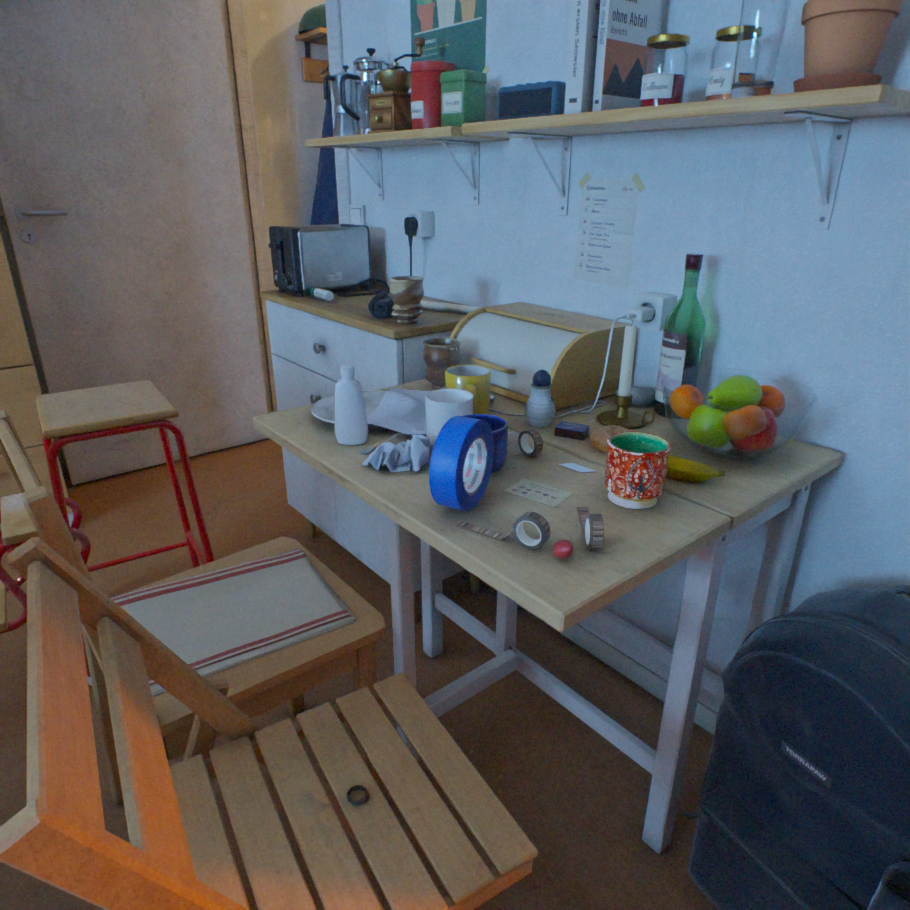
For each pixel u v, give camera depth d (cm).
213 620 111.6
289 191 301.8
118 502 251.6
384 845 74.6
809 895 92.1
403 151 183.0
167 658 79.6
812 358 111.3
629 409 129.4
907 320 99.2
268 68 279.9
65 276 240.1
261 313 297.2
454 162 168.0
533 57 140.8
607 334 129.9
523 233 155.5
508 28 144.1
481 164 160.7
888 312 100.9
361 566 210.8
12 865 38.6
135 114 238.8
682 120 102.6
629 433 93.0
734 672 102.5
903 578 108.6
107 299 251.3
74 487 263.6
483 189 162.3
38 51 216.1
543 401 117.1
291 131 294.1
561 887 115.1
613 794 132.7
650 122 106.3
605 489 95.6
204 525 164.9
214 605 115.4
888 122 95.0
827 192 102.9
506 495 93.6
